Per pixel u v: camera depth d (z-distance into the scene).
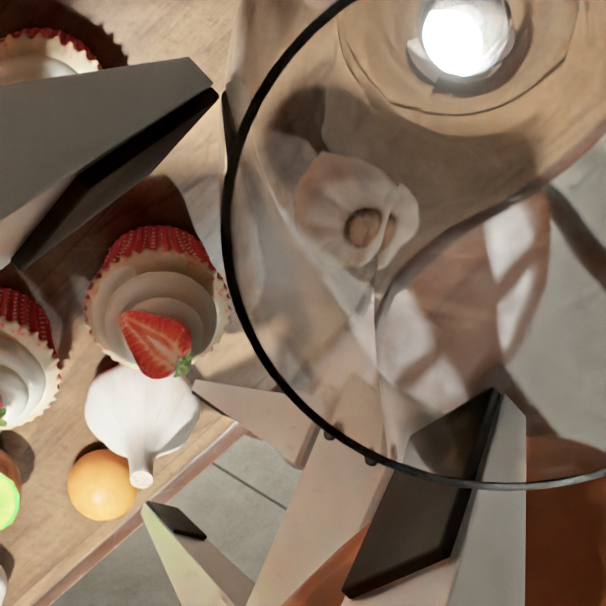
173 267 0.390
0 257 0.096
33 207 0.087
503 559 0.104
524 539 0.109
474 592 0.097
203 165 0.410
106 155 0.097
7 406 0.398
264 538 1.644
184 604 0.347
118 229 0.421
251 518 1.609
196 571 0.349
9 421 0.404
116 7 0.364
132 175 0.112
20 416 0.414
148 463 0.416
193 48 0.379
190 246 0.408
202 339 0.402
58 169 0.088
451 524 0.103
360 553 0.115
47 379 0.413
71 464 0.496
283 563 0.301
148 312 0.379
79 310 0.442
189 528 0.386
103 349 0.411
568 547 0.170
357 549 0.184
